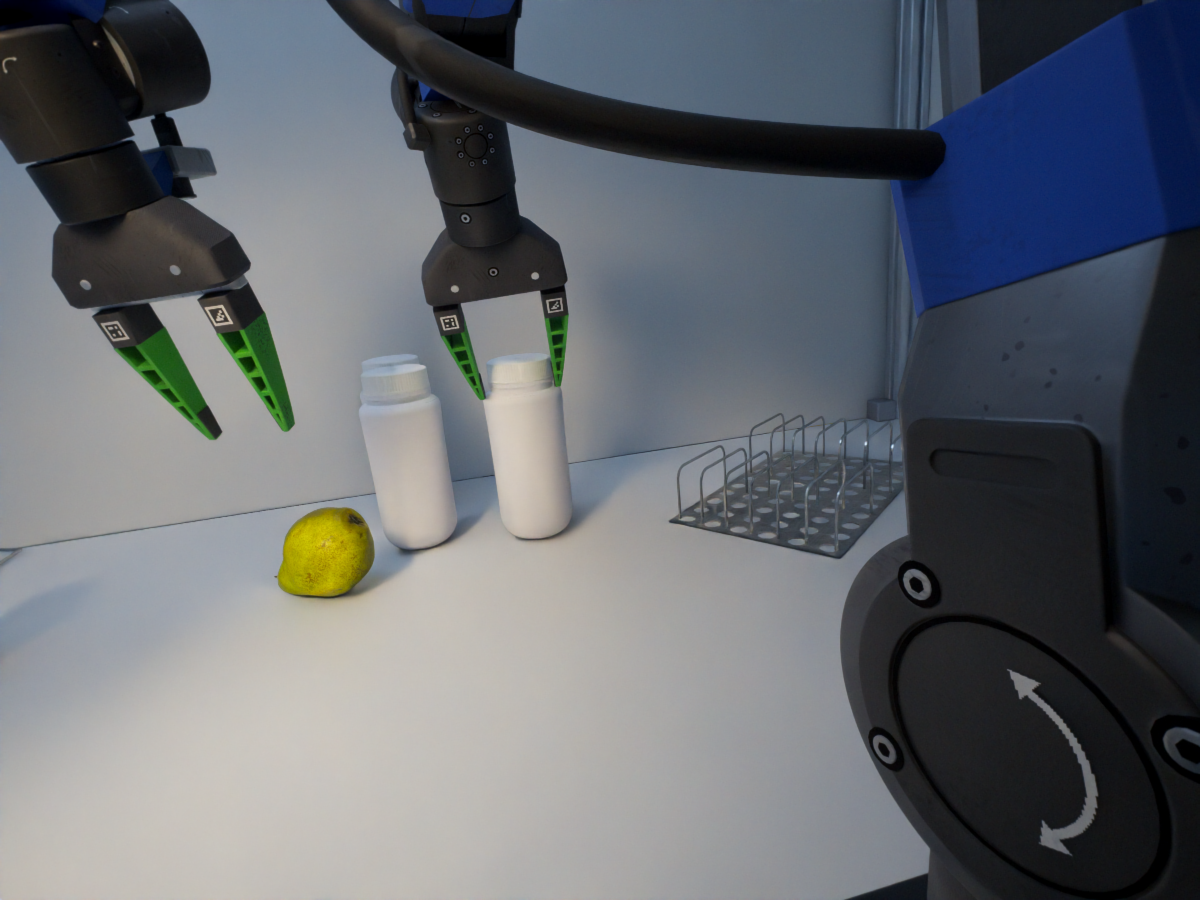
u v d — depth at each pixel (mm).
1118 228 72
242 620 492
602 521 621
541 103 87
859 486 650
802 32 757
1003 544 81
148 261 352
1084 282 75
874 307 868
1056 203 77
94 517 707
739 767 305
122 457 699
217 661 438
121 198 334
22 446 675
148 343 398
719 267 804
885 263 856
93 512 706
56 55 301
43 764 352
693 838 270
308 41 647
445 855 273
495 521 647
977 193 85
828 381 879
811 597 450
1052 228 78
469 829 285
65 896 270
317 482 754
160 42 343
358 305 717
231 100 644
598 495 694
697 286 803
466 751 332
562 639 426
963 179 86
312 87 657
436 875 264
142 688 415
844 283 849
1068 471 72
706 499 649
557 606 469
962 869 99
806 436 844
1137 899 75
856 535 537
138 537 696
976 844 94
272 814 303
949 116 86
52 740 372
